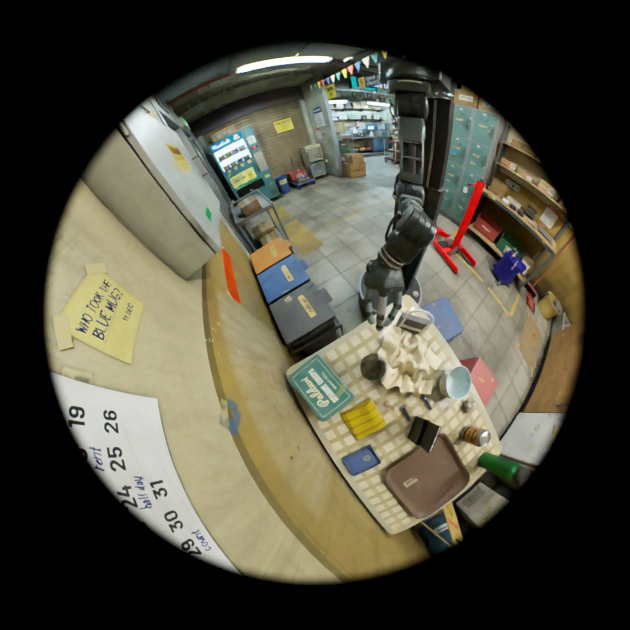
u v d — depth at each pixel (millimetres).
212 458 121
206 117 992
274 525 84
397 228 237
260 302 912
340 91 1537
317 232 2009
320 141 2335
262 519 85
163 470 54
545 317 609
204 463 105
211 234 264
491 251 1280
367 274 338
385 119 2936
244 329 497
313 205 2403
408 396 444
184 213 185
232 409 230
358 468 363
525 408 427
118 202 81
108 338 72
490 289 1107
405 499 242
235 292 586
